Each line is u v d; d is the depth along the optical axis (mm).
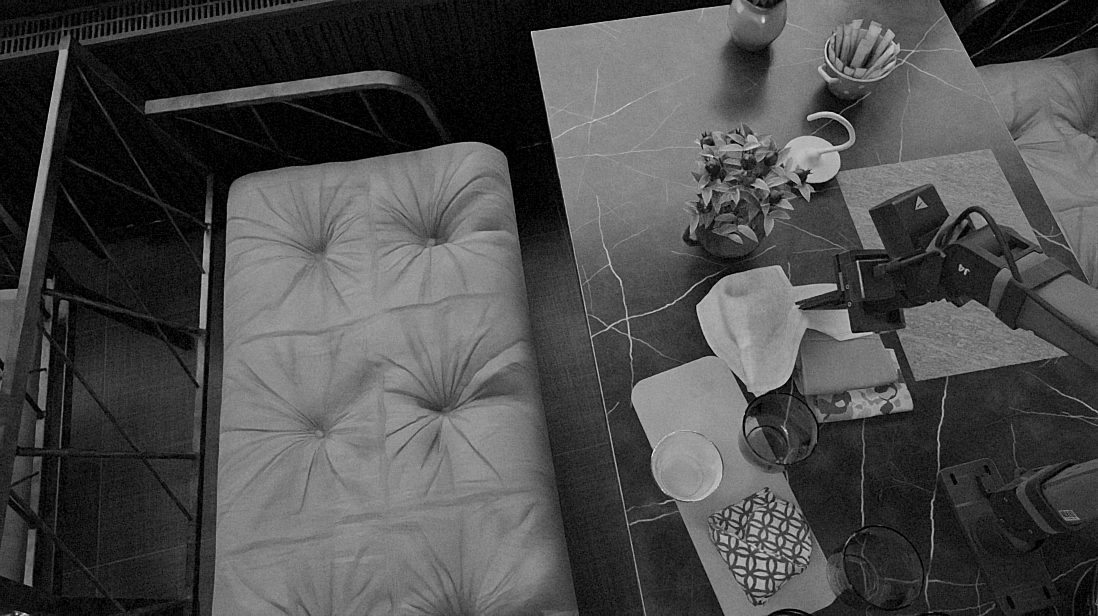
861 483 998
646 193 1205
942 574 946
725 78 1309
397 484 1258
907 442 1021
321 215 1511
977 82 1297
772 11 1250
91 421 1822
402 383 1342
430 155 1570
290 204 1509
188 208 1856
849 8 1378
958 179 1209
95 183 1707
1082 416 1034
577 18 1792
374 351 1359
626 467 1011
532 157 2001
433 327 1394
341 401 1353
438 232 1554
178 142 1515
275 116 1660
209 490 1745
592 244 1165
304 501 1250
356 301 1407
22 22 1417
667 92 1296
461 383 1374
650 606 934
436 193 1533
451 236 1547
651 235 1171
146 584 1656
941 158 1227
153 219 1865
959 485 985
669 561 957
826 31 1354
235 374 1350
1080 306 669
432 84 1688
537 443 1318
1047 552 956
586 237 1171
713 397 1049
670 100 1289
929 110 1272
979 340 1085
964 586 940
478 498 1246
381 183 1531
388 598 1207
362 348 1360
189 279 1992
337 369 1358
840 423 1034
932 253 771
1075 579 942
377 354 1358
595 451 1774
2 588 1142
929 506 983
